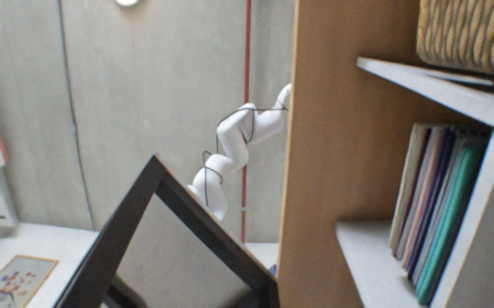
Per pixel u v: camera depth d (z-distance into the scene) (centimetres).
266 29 188.0
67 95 198.3
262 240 245.9
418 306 46.4
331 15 54.6
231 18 185.0
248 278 58.0
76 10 177.4
